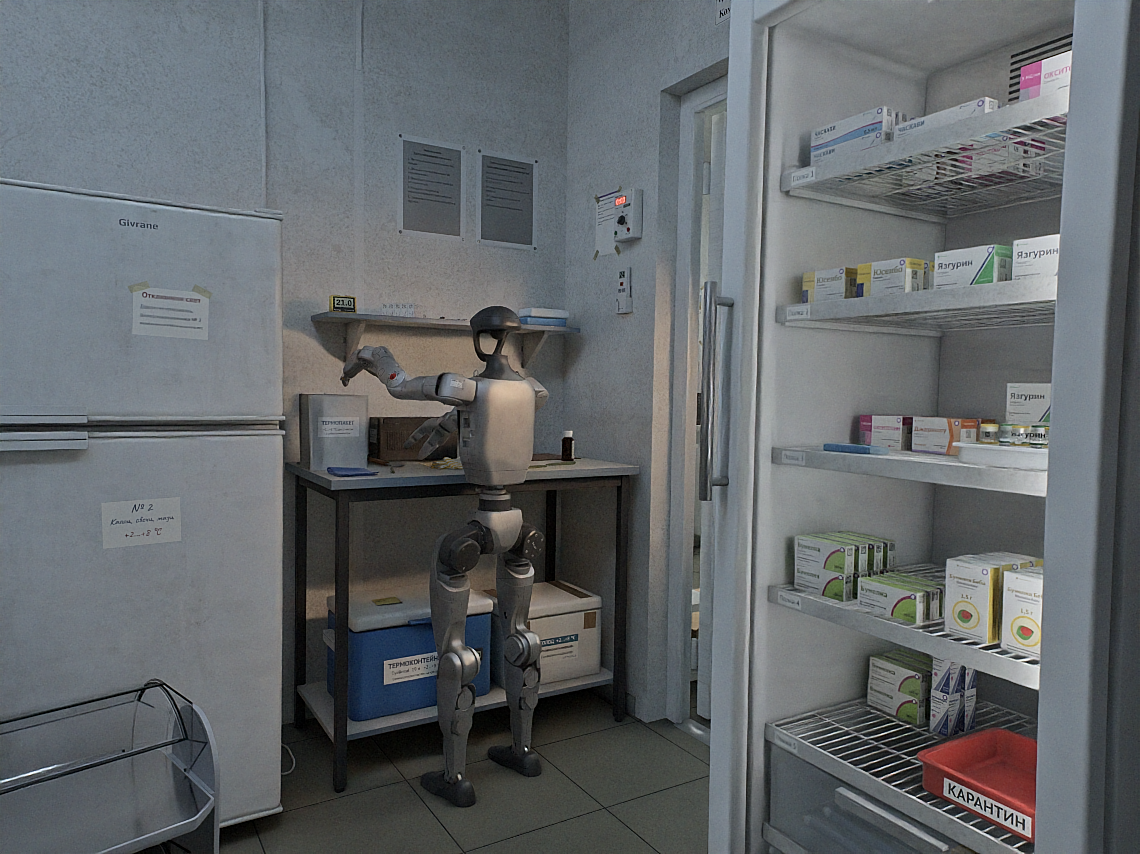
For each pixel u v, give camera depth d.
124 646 1.792
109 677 1.780
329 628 2.492
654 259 2.597
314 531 2.633
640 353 2.667
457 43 2.805
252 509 1.914
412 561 2.814
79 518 1.735
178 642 1.847
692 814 2.103
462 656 2.121
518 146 2.946
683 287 2.598
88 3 2.248
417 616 2.373
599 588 2.895
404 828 2.015
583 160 2.955
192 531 1.849
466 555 2.107
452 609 2.130
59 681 1.733
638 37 2.660
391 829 2.011
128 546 1.785
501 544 2.167
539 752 2.436
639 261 2.666
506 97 2.911
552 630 2.608
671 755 2.433
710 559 2.639
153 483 1.803
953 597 1.137
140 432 1.786
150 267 1.779
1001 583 1.117
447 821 2.049
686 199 2.581
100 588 1.762
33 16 2.187
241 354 1.883
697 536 5.664
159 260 1.787
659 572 2.662
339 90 2.604
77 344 1.717
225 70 2.430
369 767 2.329
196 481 1.848
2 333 1.651
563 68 3.028
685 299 2.591
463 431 2.150
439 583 2.130
